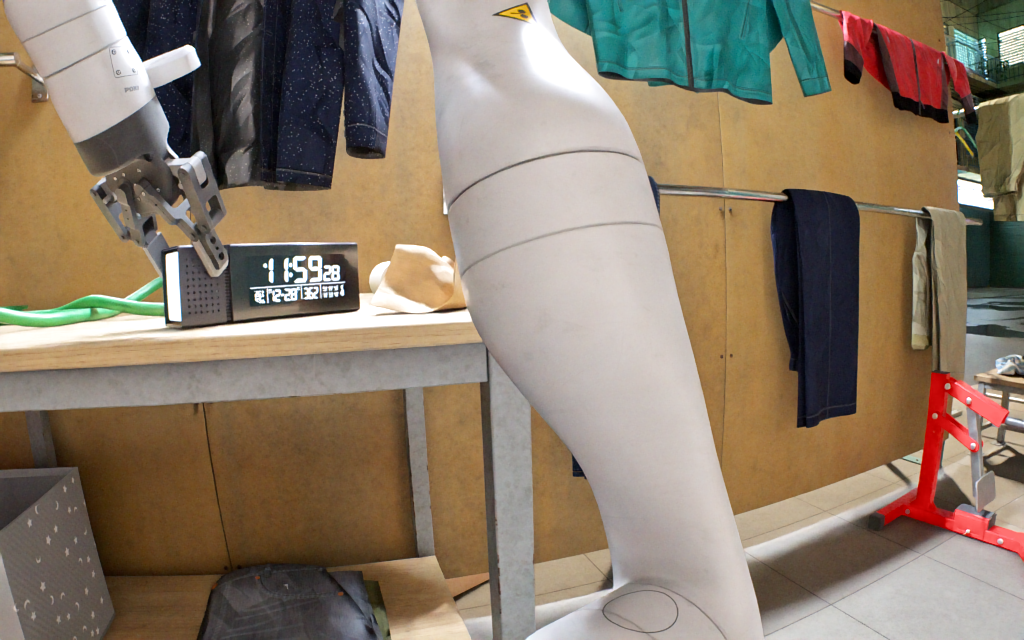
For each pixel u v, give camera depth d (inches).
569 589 52.03
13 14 10.27
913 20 60.31
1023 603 36.77
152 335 15.13
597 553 59.14
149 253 17.04
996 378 68.06
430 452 44.77
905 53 52.91
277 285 19.40
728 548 8.72
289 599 29.66
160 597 33.13
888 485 67.54
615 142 8.71
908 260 61.74
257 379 15.95
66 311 21.20
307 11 33.09
